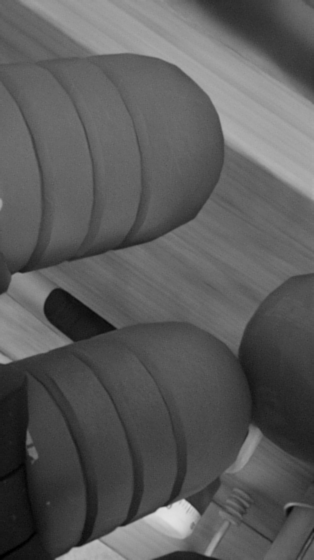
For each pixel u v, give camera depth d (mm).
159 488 119
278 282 421
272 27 849
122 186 111
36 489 108
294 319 131
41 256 110
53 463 108
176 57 355
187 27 360
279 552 574
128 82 114
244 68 359
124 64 117
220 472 128
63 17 352
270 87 358
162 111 114
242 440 128
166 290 510
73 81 110
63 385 114
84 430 112
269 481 712
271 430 135
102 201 110
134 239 120
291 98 358
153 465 117
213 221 409
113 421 114
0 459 104
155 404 118
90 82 111
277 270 412
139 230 118
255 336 137
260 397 134
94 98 110
